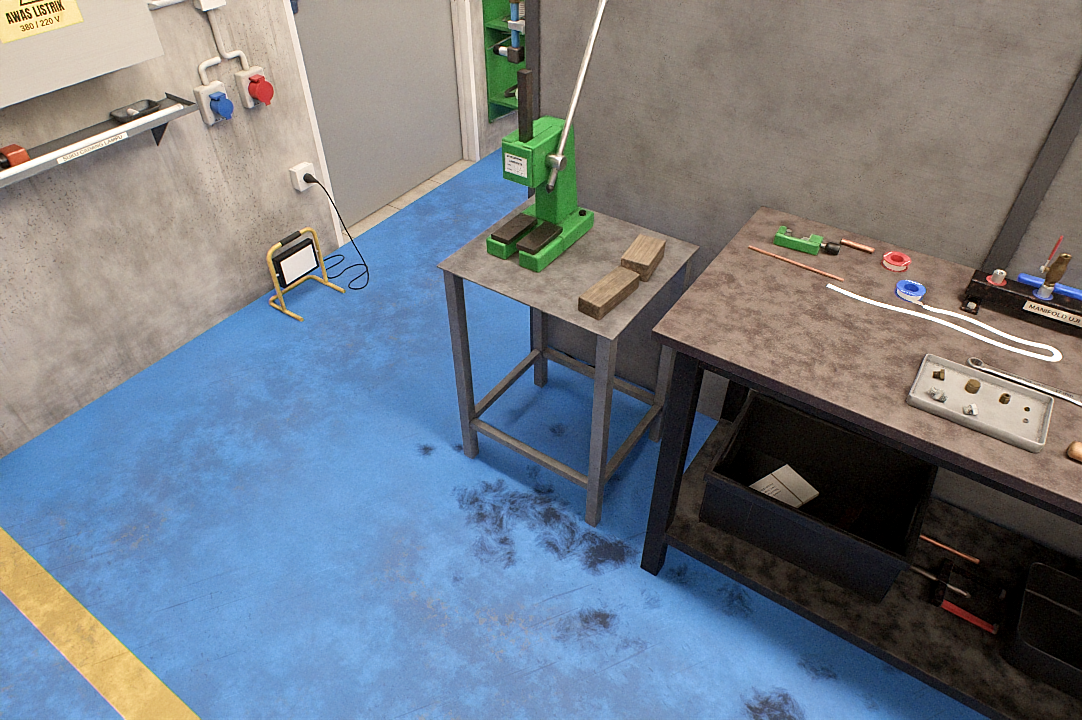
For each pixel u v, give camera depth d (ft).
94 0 5.903
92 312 7.512
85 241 7.172
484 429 6.801
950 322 4.442
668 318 4.494
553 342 8.069
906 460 5.566
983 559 5.595
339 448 7.363
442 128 11.444
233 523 6.682
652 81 5.575
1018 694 4.820
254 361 8.379
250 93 7.898
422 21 10.200
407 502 6.846
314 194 9.420
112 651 5.765
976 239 4.850
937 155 4.697
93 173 6.987
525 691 5.503
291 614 5.994
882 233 5.200
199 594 6.139
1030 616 5.223
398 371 8.230
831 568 5.333
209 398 7.924
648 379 7.507
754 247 5.055
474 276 5.581
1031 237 4.648
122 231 7.449
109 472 7.150
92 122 6.802
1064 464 3.592
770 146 5.319
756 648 5.744
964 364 4.153
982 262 4.911
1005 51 4.176
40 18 5.636
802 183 5.337
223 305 8.879
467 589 6.154
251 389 8.026
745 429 6.273
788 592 5.396
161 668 5.660
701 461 6.356
